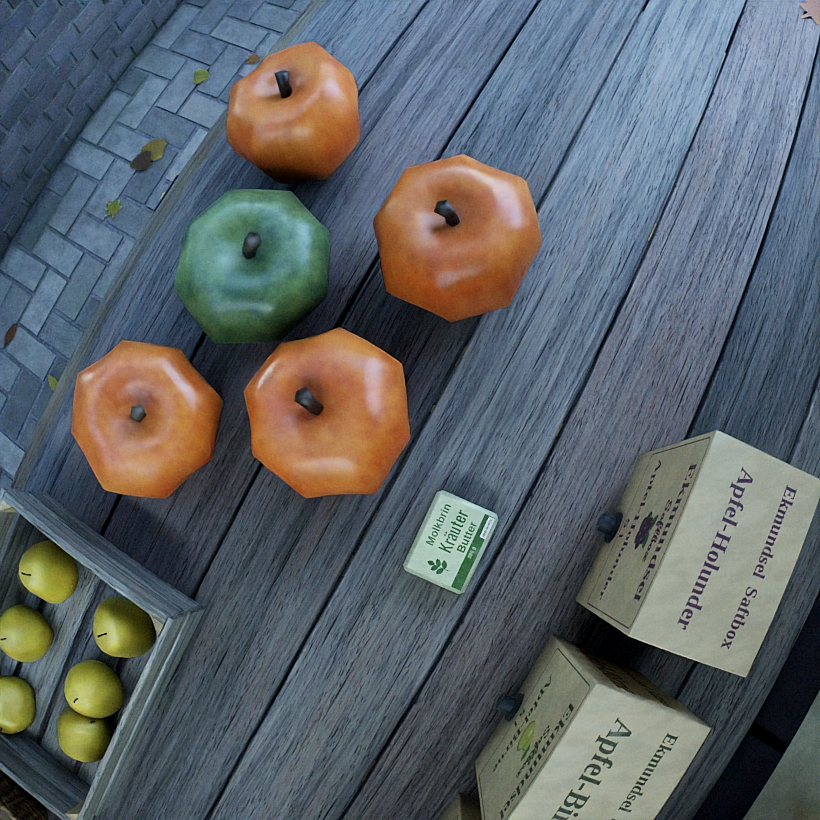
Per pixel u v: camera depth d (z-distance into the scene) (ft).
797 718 2.135
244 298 2.376
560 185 2.941
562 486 2.677
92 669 2.318
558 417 2.734
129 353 2.346
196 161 2.987
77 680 2.233
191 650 2.533
